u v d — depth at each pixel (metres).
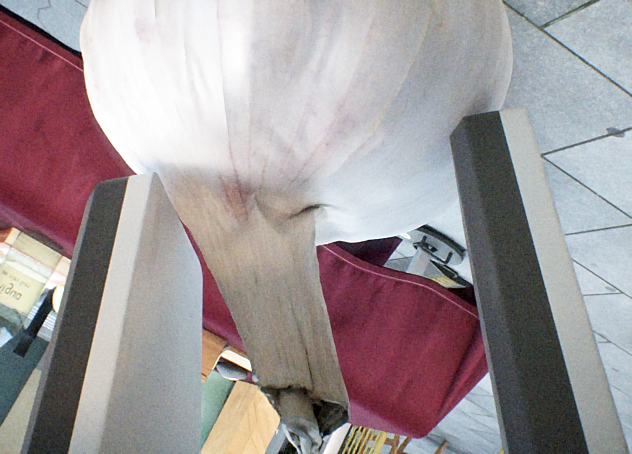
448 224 2.859
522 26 1.741
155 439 0.102
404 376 1.525
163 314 0.111
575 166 2.139
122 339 0.097
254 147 0.113
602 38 1.661
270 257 0.115
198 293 0.128
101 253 0.107
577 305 0.087
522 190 0.100
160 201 0.118
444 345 1.556
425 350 1.543
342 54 0.107
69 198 1.364
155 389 0.104
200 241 0.119
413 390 1.528
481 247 0.097
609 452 0.076
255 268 0.115
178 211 0.122
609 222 2.319
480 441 6.267
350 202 0.120
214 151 0.114
